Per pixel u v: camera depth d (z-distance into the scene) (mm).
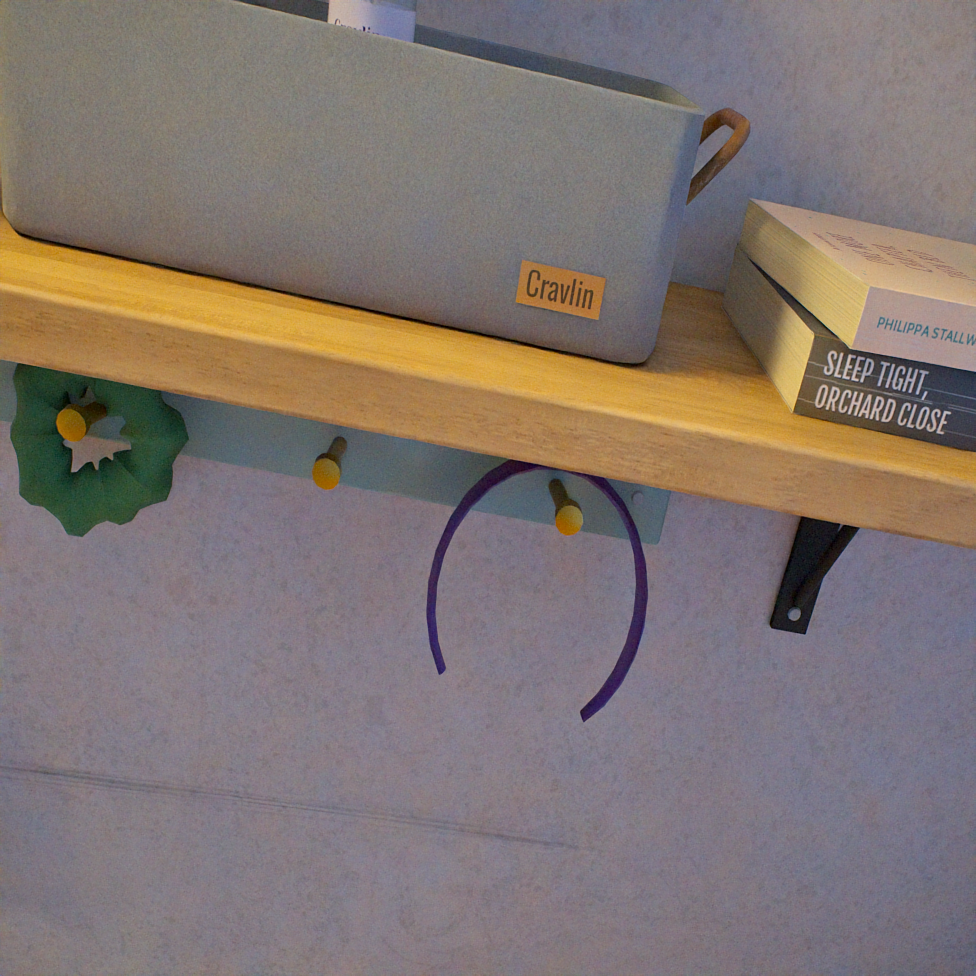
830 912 683
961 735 625
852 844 659
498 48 415
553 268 353
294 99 332
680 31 462
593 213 346
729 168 487
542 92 331
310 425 520
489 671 601
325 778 631
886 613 589
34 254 342
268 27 324
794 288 395
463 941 689
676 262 505
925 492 346
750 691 609
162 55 327
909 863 666
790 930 689
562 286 356
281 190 344
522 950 693
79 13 322
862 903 680
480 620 587
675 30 462
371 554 568
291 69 329
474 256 352
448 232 349
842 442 350
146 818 642
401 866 661
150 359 323
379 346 336
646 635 592
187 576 572
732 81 471
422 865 661
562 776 633
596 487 506
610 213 346
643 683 606
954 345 349
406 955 694
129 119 335
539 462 340
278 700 607
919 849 661
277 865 660
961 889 676
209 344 321
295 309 350
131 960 692
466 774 632
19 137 338
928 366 358
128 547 565
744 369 401
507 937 688
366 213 347
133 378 325
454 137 337
